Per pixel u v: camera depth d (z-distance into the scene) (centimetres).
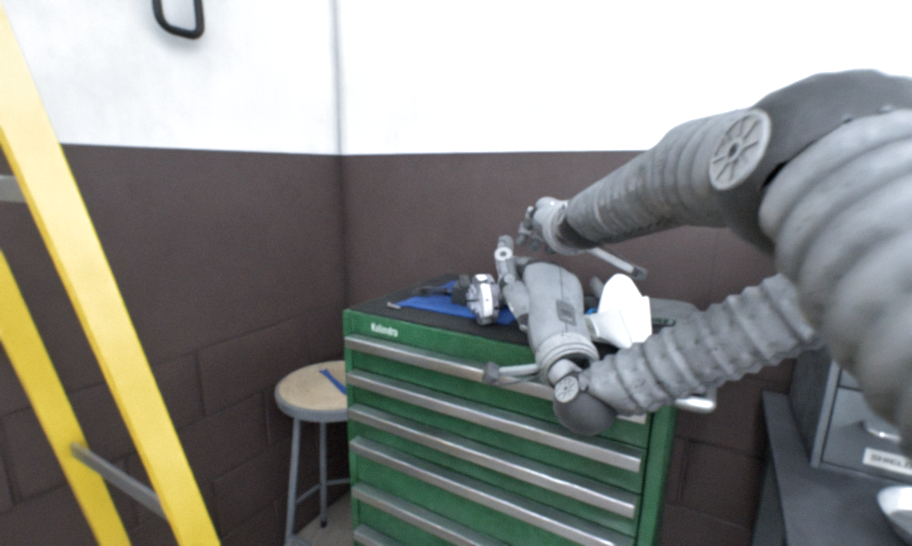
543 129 125.6
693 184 33.3
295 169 147.3
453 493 99.7
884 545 63.0
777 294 45.7
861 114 22.7
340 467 184.8
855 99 23.0
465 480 95.9
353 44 151.9
